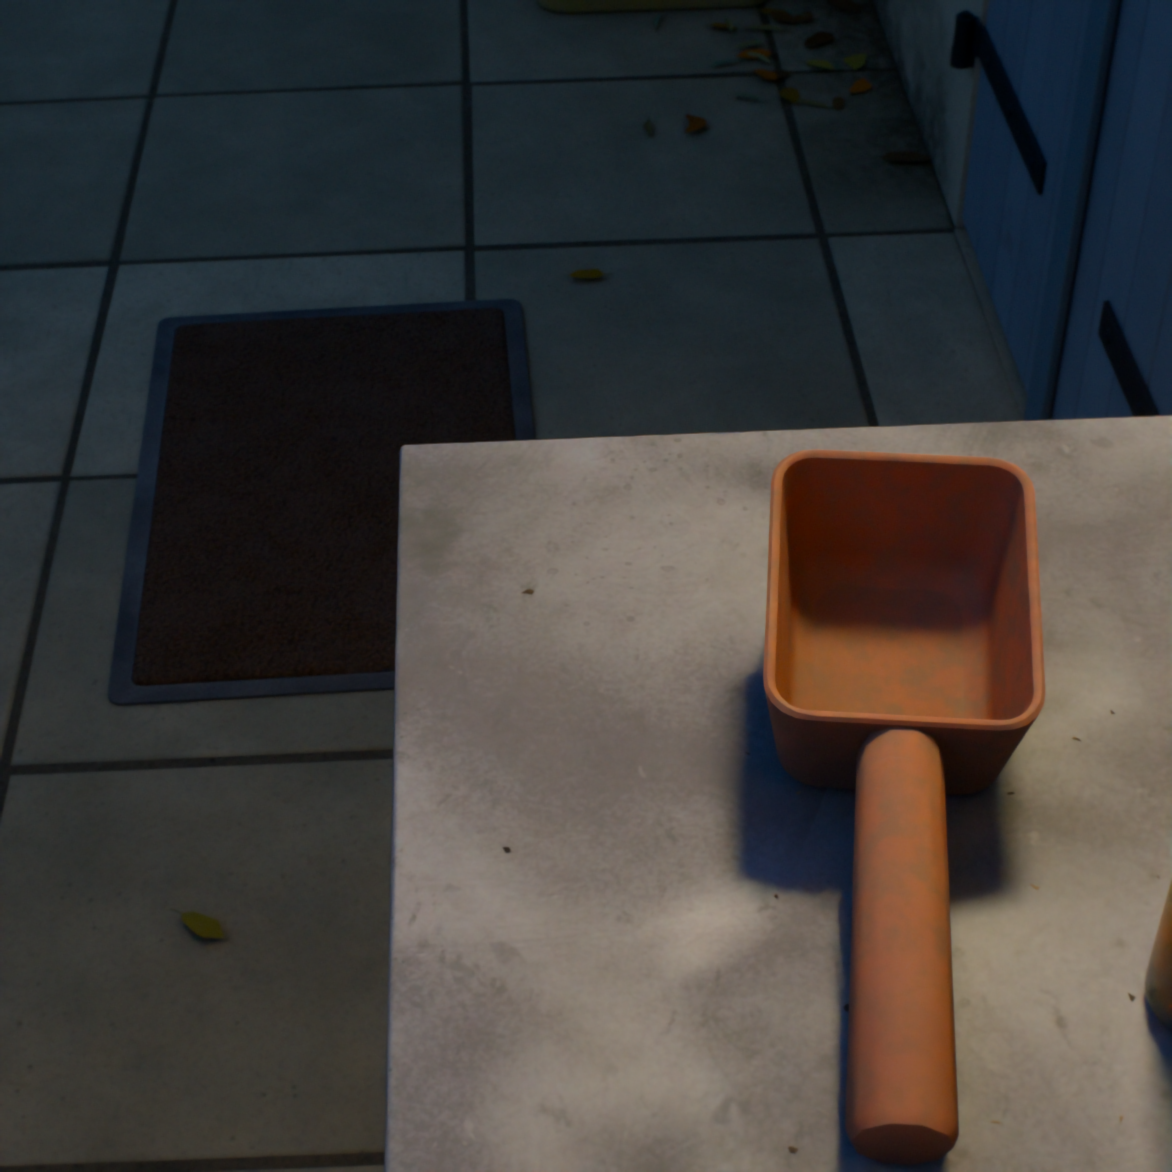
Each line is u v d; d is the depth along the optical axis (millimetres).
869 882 499
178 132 2595
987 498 578
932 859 501
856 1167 476
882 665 584
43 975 1595
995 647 574
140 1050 1540
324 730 1789
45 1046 1544
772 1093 492
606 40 2762
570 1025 508
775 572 550
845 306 2274
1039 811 558
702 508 659
